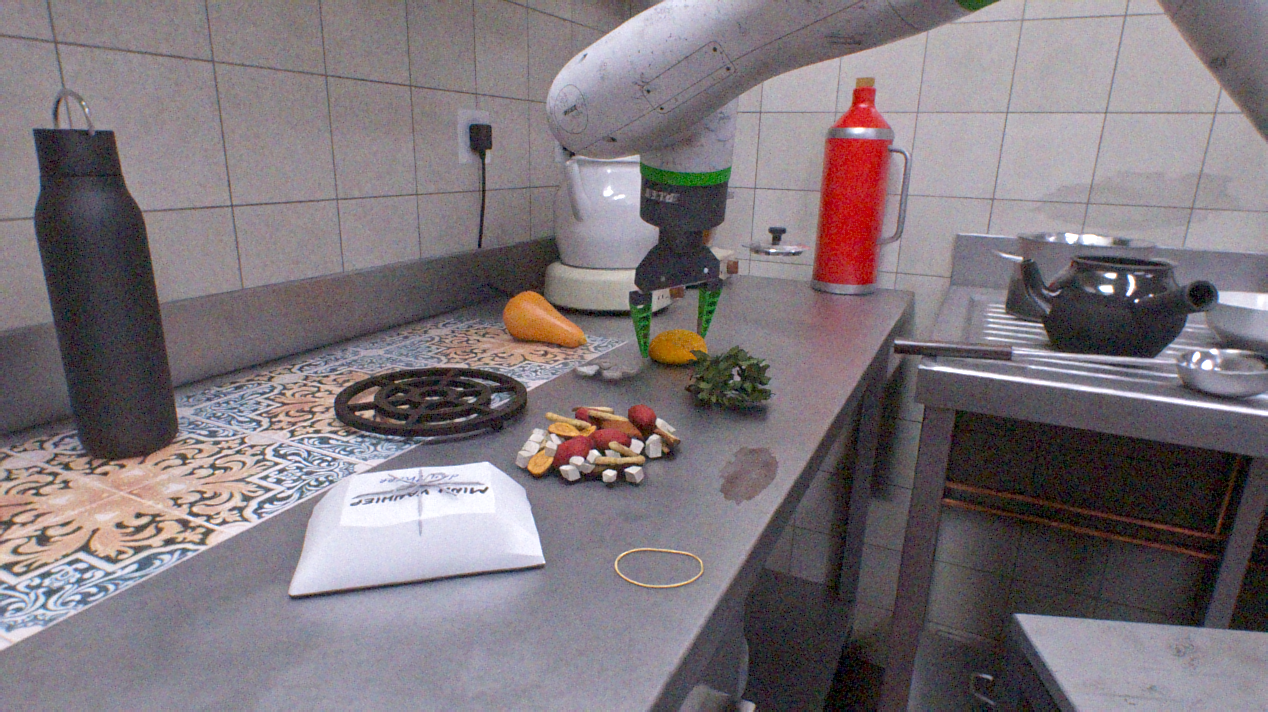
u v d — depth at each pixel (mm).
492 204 1253
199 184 786
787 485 584
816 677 1386
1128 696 464
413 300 1087
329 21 903
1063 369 871
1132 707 455
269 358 877
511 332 977
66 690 349
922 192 1399
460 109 1141
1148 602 1403
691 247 845
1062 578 1461
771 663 1421
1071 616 1472
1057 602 1477
